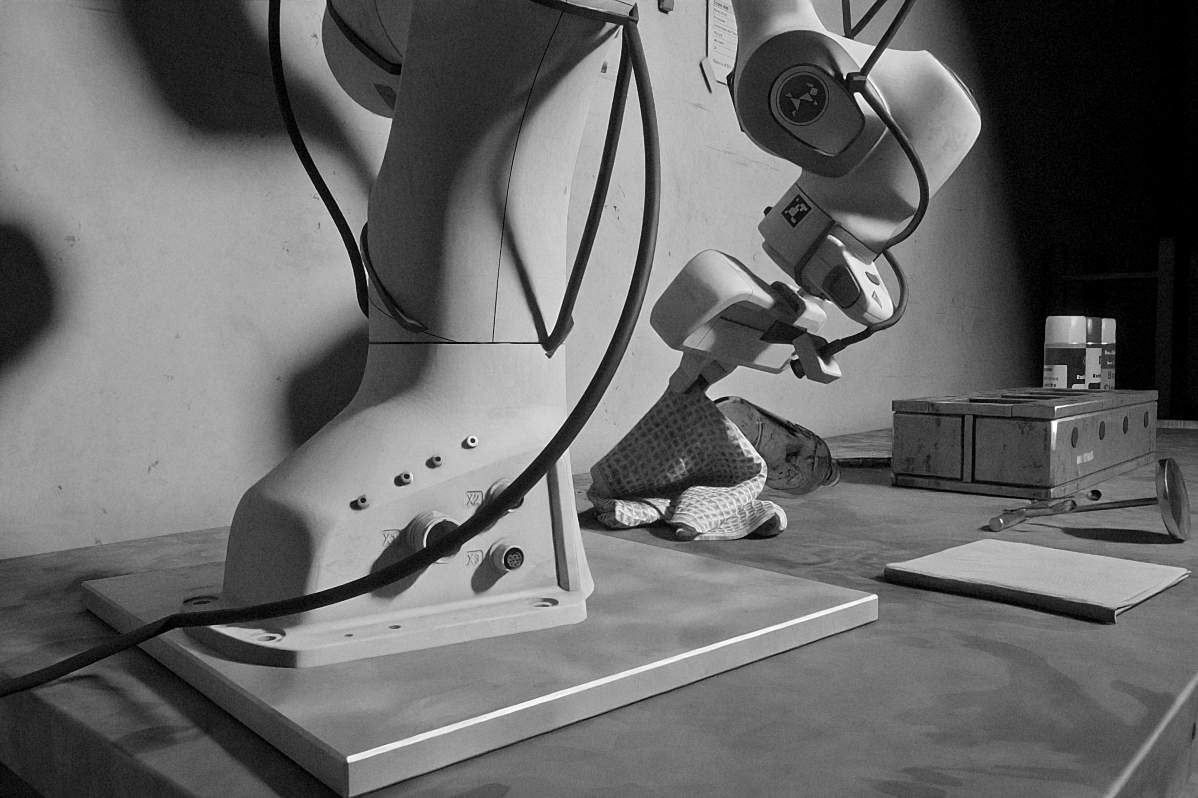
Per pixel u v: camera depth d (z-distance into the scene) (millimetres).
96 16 748
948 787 341
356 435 484
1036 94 2429
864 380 1767
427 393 491
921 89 697
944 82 693
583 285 1182
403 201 496
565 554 507
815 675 456
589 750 371
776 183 1510
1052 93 2525
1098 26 2823
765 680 449
